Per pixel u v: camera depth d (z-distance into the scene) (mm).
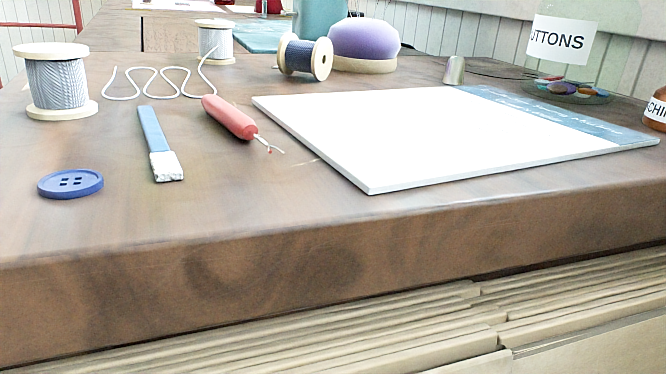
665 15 391
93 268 132
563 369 188
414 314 185
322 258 161
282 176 186
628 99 378
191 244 141
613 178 211
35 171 174
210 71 363
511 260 200
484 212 181
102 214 148
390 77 392
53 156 188
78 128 221
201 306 151
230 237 145
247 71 373
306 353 164
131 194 163
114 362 153
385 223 165
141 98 277
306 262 159
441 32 721
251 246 148
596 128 273
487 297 204
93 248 131
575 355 189
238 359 159
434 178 188
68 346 140
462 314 189
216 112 236
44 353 138
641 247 255
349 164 193
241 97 296
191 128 233
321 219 156
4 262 123
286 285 161
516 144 234
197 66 377
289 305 165
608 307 203
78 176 168
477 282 214
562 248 209
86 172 171
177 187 170
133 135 217
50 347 138
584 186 200
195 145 211
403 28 827
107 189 165
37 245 130
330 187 180
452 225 178
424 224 172
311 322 177
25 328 132
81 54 227
